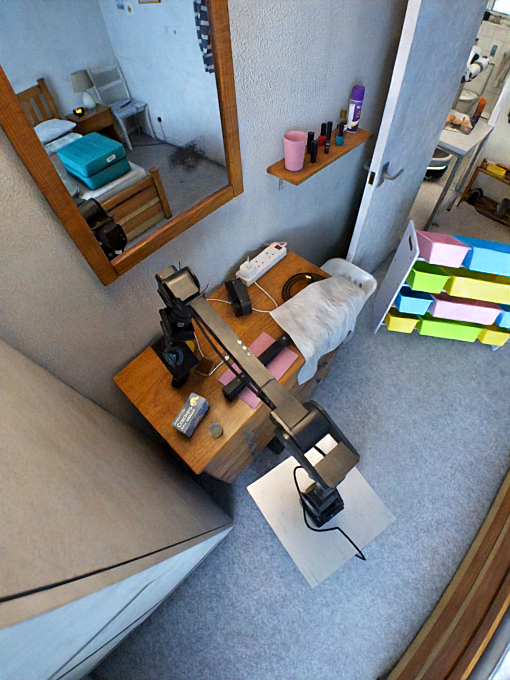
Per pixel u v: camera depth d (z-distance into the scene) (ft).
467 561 4.075
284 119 2.896
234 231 3.446
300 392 4.421
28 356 2.321
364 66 3.235
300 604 4.128
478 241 4.713
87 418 2.461
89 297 2.482
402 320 5.812
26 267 1.911
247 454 4.218
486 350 6.149
